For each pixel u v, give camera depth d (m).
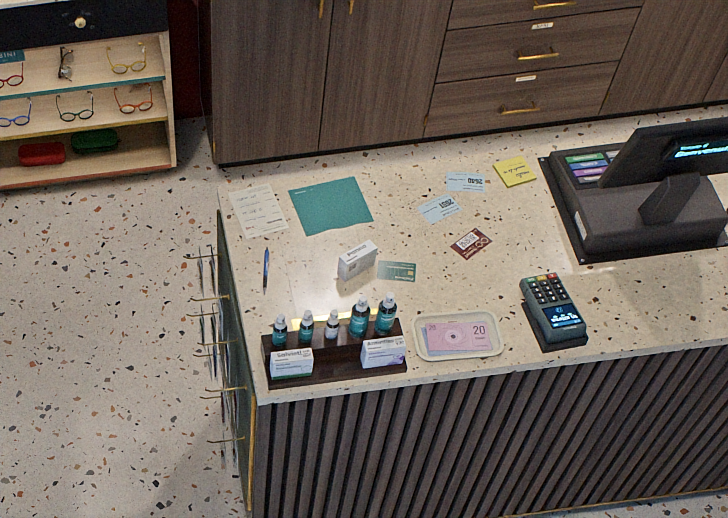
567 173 2.447
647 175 2.242
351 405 2.340
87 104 3.571
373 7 3.188
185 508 3.160
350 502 2.784
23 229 3.712
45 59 3.441
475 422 2.481
